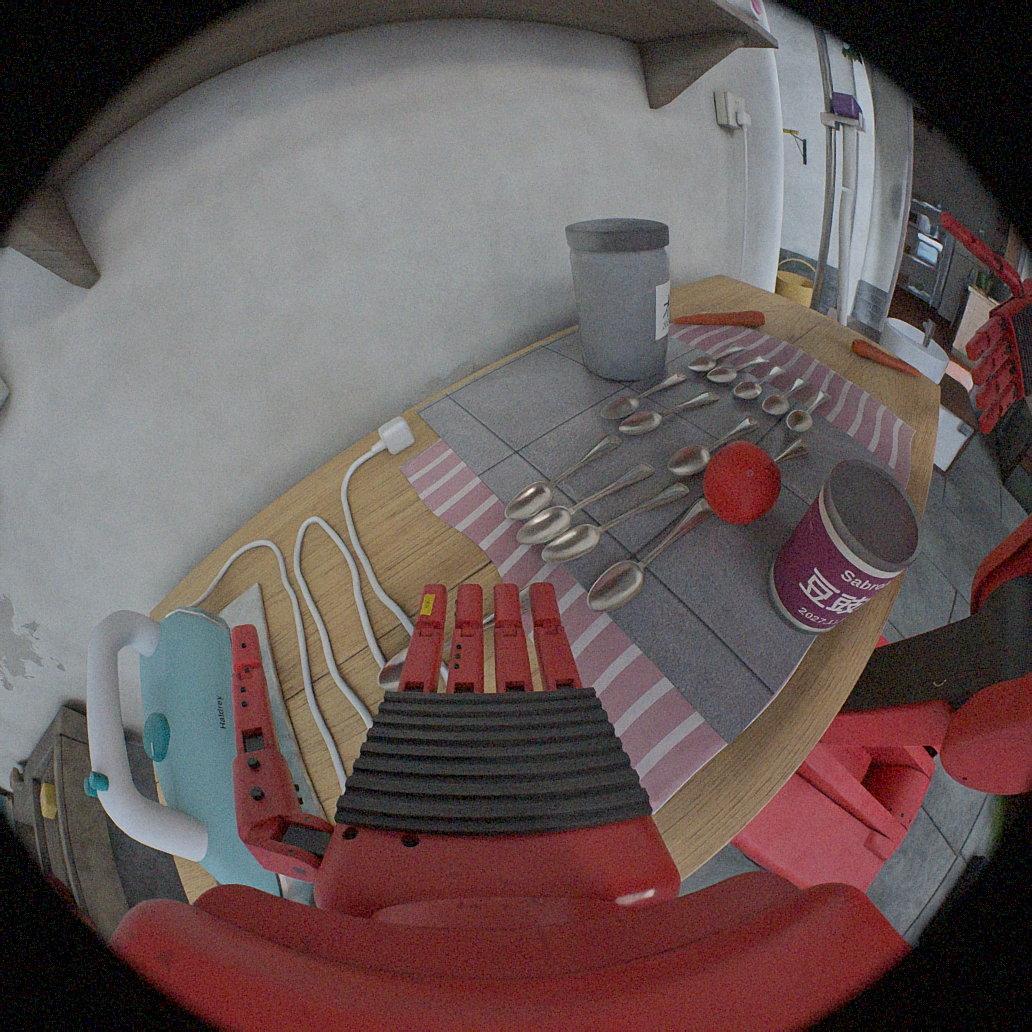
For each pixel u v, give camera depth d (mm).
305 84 126
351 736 223
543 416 381
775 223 620
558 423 369
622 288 294
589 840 55
